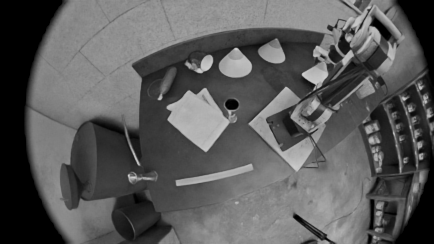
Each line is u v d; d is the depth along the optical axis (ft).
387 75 2.077
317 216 2.974
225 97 1.437
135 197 3.261
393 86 1.883
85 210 0.918
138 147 2.699
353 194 3.043
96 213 1.223
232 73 1.513
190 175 1.125
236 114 1.358
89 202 1.202
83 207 0.909
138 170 2.317
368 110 1.386
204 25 1.341
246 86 1.493
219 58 1.688
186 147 1.229
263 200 3.436
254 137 1.264
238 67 1.464
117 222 1.692
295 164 1.093
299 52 1.805
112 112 2.055
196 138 1.245
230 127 1.306
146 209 2.655
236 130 1.293
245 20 1.423
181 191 1.059
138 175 0.836
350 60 0.401
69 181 0.482
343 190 3.226
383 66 0.211
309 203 3.242
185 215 3.214
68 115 1.108
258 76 1.554
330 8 1.120
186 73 1.592
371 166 3.281
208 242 2.810
